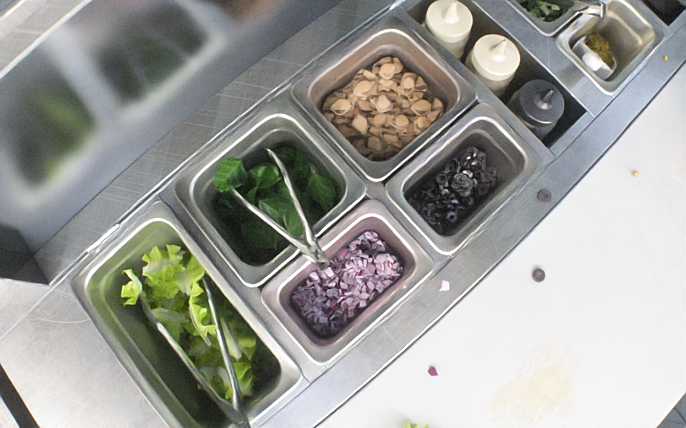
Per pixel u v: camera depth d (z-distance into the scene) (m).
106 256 0.519
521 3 0.656
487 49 0.565
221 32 0.466
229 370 0.497
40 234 0.494
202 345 0.582
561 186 0.529
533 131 0.658
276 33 0.538
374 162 0.537
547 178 0.532
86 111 0.408
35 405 0.482
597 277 0.506
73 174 0.464
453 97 0.576
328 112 0.595
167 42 0.419
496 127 0.549
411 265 0.535
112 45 0.370
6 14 0.248
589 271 0.508
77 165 0.458
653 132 0.544
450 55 0.567
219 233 0.528
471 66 0.660
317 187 0.593
